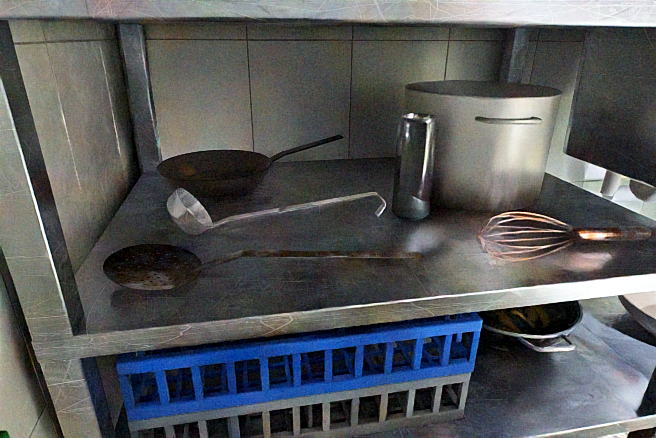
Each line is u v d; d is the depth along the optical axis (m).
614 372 0.788
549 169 1.274
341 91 1.068
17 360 0.457
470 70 1.110
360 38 1.028
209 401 0.576
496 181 0.739
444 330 0.606
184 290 0.526
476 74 1.117
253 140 1.076
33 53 0.543
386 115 1.115
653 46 0.781
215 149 1.065
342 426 0.650
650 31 0.784
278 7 0.335
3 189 0.377
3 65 0.349
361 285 0.539
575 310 0.840
